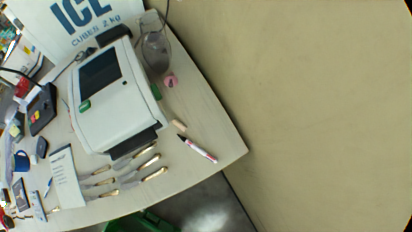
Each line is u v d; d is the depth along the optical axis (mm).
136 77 240
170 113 379
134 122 244
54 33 388
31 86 1233
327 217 146
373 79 52
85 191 294
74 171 300
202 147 358
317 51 103
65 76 400
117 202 298
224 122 379
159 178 329
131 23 485
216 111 387
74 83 231
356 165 89
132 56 253
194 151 354
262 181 411
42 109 320
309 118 155
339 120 107
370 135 67
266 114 253
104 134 230
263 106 251
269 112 241
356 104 79
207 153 341
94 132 223
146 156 343
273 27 140
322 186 157
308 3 79
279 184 307
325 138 136
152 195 314
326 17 71
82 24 483
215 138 366
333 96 106
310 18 88
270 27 145
